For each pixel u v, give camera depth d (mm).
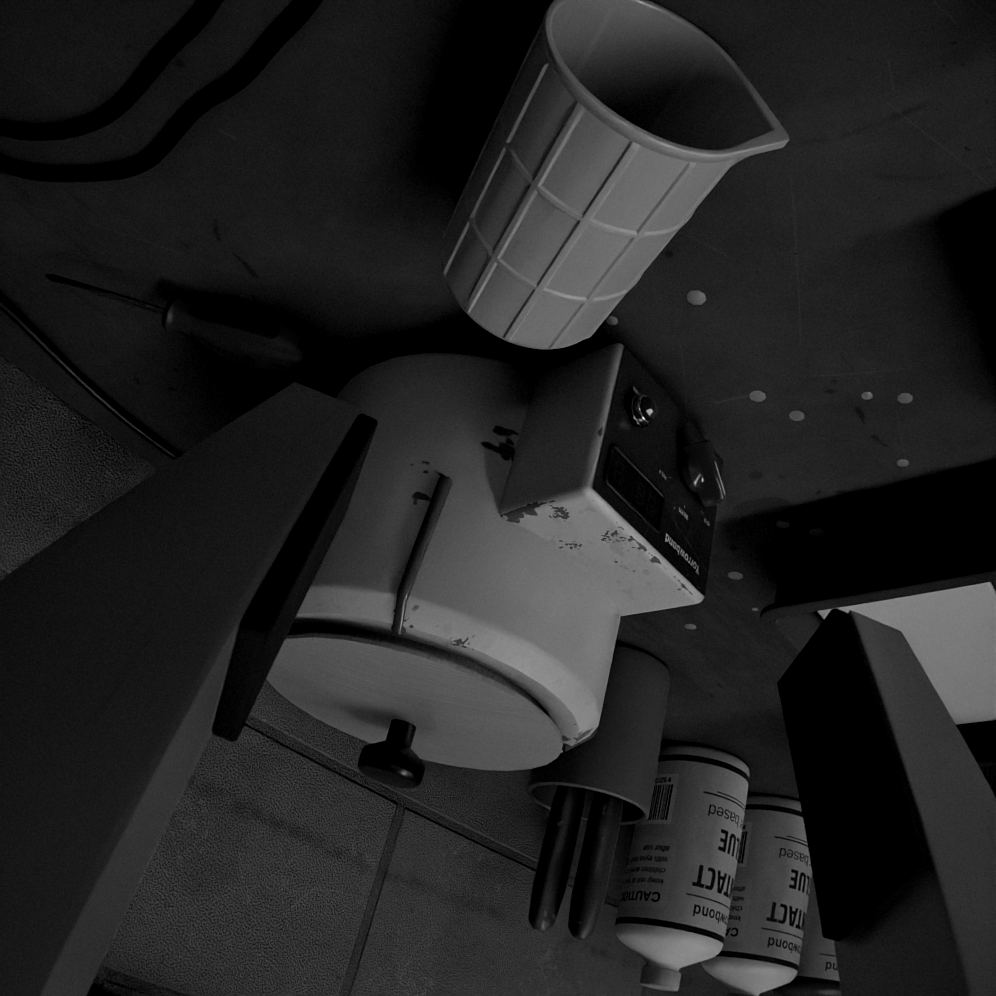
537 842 838
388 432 391
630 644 645
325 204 370
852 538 456
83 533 55
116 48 321
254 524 63
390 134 332
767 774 806
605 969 872
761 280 346
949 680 530
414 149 336
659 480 375
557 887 586
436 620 343
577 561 380
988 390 357
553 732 379
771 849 817
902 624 489
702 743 777
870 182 294
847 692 79
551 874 589
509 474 376
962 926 55
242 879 609
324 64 311
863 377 373
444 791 767
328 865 664
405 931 702
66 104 351
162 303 453
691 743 783
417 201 358
